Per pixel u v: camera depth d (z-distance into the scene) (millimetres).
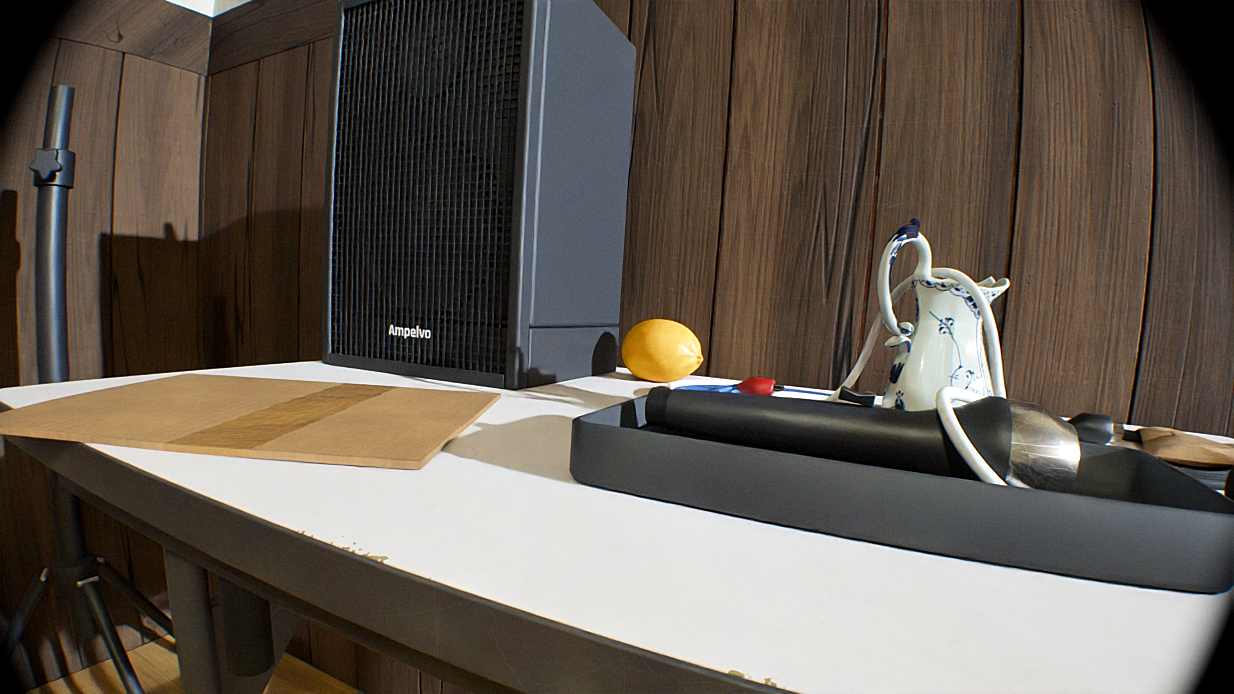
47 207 645
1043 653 137
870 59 644
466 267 532
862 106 654
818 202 688
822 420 262
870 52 643
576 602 158
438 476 261
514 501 235
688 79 738
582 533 206
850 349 689
